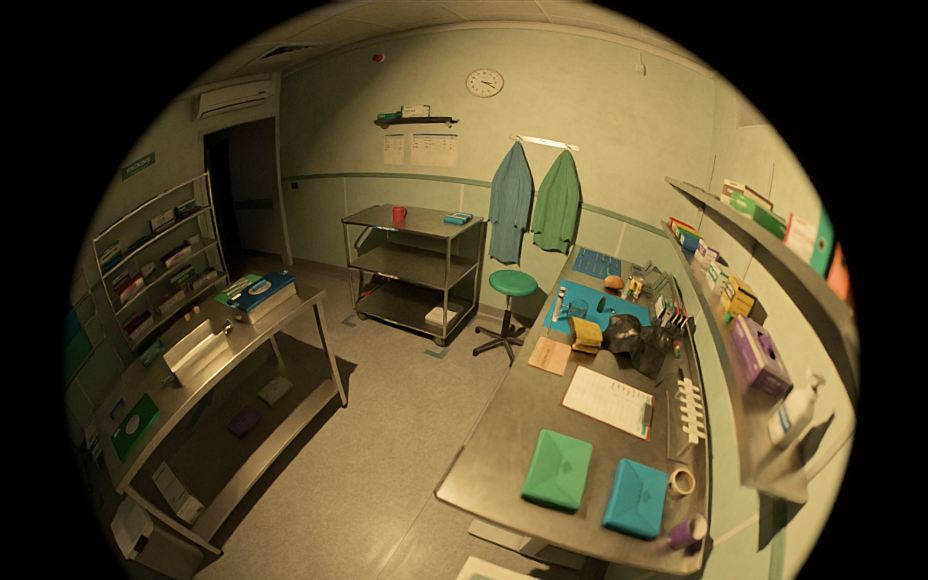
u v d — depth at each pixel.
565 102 1.428
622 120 1.347
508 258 2.366
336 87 1.817
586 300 1.455
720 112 0.806
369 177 2.422
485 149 1.912
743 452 0.374
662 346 1.219
